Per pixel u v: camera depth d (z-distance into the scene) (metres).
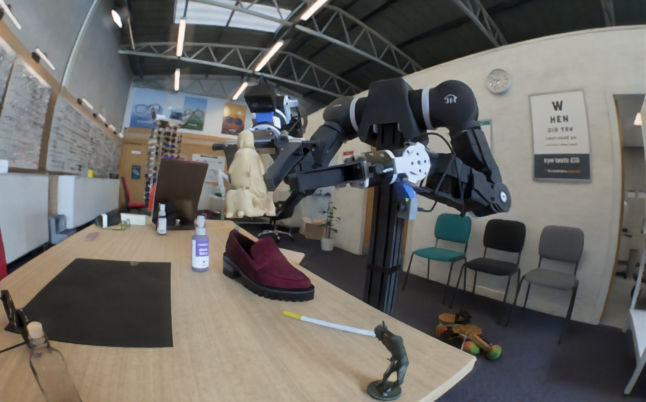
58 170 2.315
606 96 1.217
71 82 2.379
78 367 0.162
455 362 0.289
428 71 3.092
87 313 0.273
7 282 0.219
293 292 0.498
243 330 0.362
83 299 0.306
